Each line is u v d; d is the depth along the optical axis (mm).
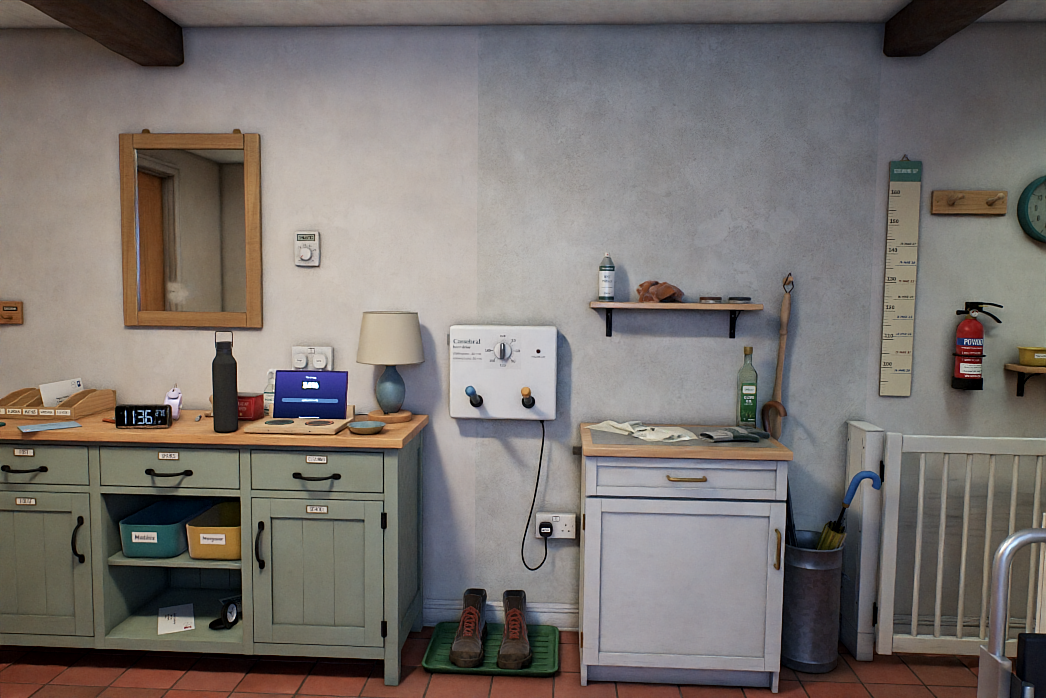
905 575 2713
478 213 2698
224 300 2758
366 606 2363
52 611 2428
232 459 2351
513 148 2675
